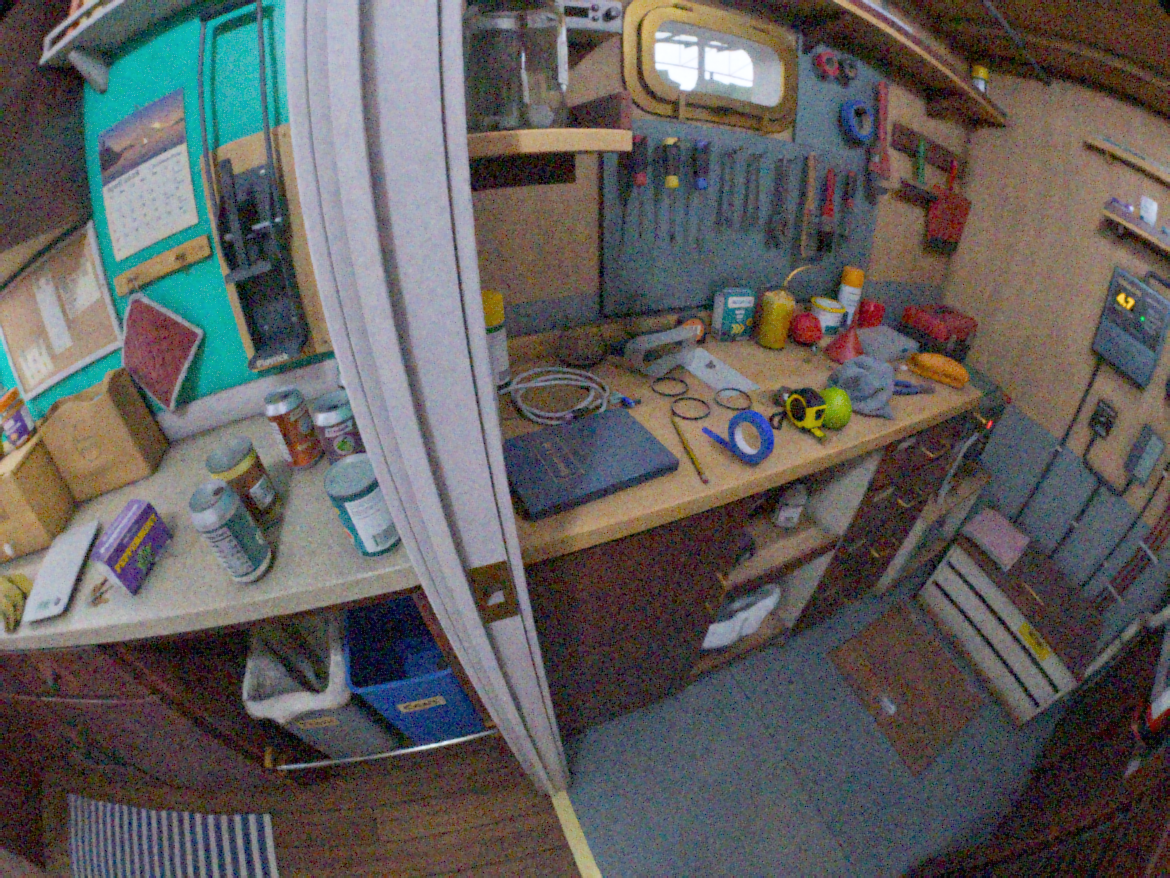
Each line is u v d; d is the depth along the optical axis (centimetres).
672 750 103.2
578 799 92.8
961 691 100.5
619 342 92.6
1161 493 51.8
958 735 88.7
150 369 54.2
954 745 86.6
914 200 101.1
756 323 105.7
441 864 75.6
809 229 89.9
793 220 91.8
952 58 70.1
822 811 82.5
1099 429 75.5
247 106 42.6
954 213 100.9
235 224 45.8
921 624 125.0
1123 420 66.3
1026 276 92.4
